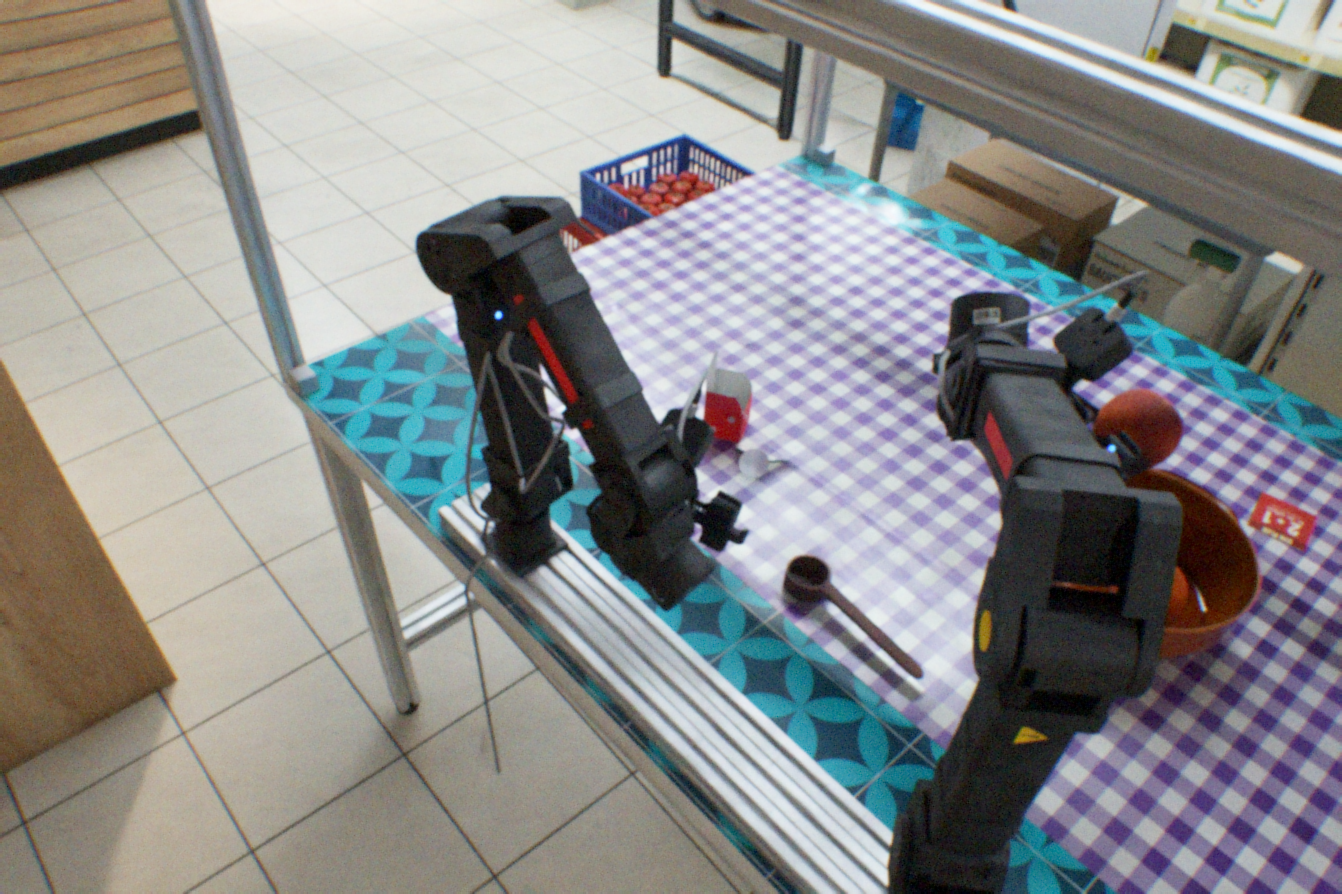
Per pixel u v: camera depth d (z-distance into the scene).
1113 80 0.321
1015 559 0.523
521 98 3.840
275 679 1.939
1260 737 0.971
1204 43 3.526
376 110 3.733
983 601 0.569
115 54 3.202
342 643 2.004
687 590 0.869
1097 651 0.524
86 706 1.810
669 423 0.930
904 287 1.522
